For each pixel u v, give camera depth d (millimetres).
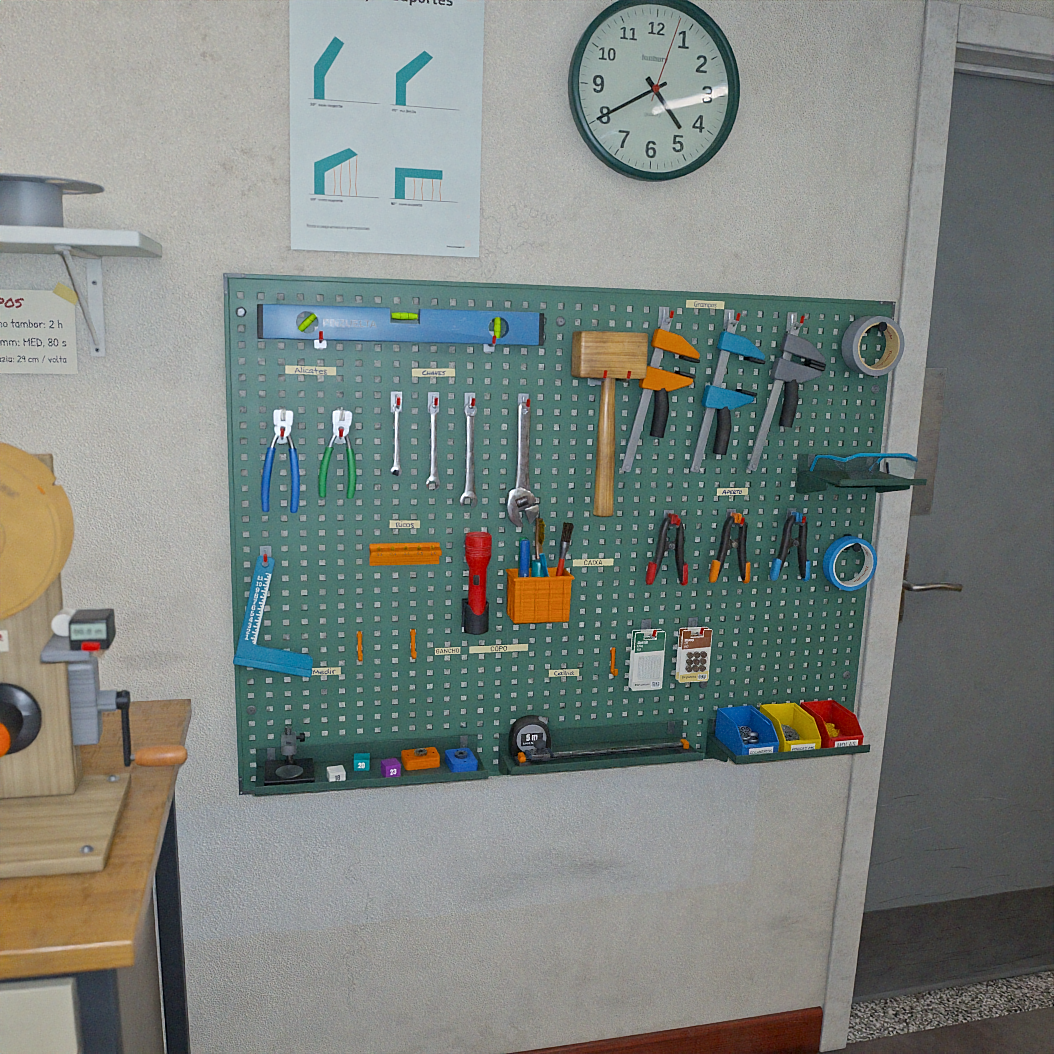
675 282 1687
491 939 1864
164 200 1473
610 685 1788
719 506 1767
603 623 1760
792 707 1873
